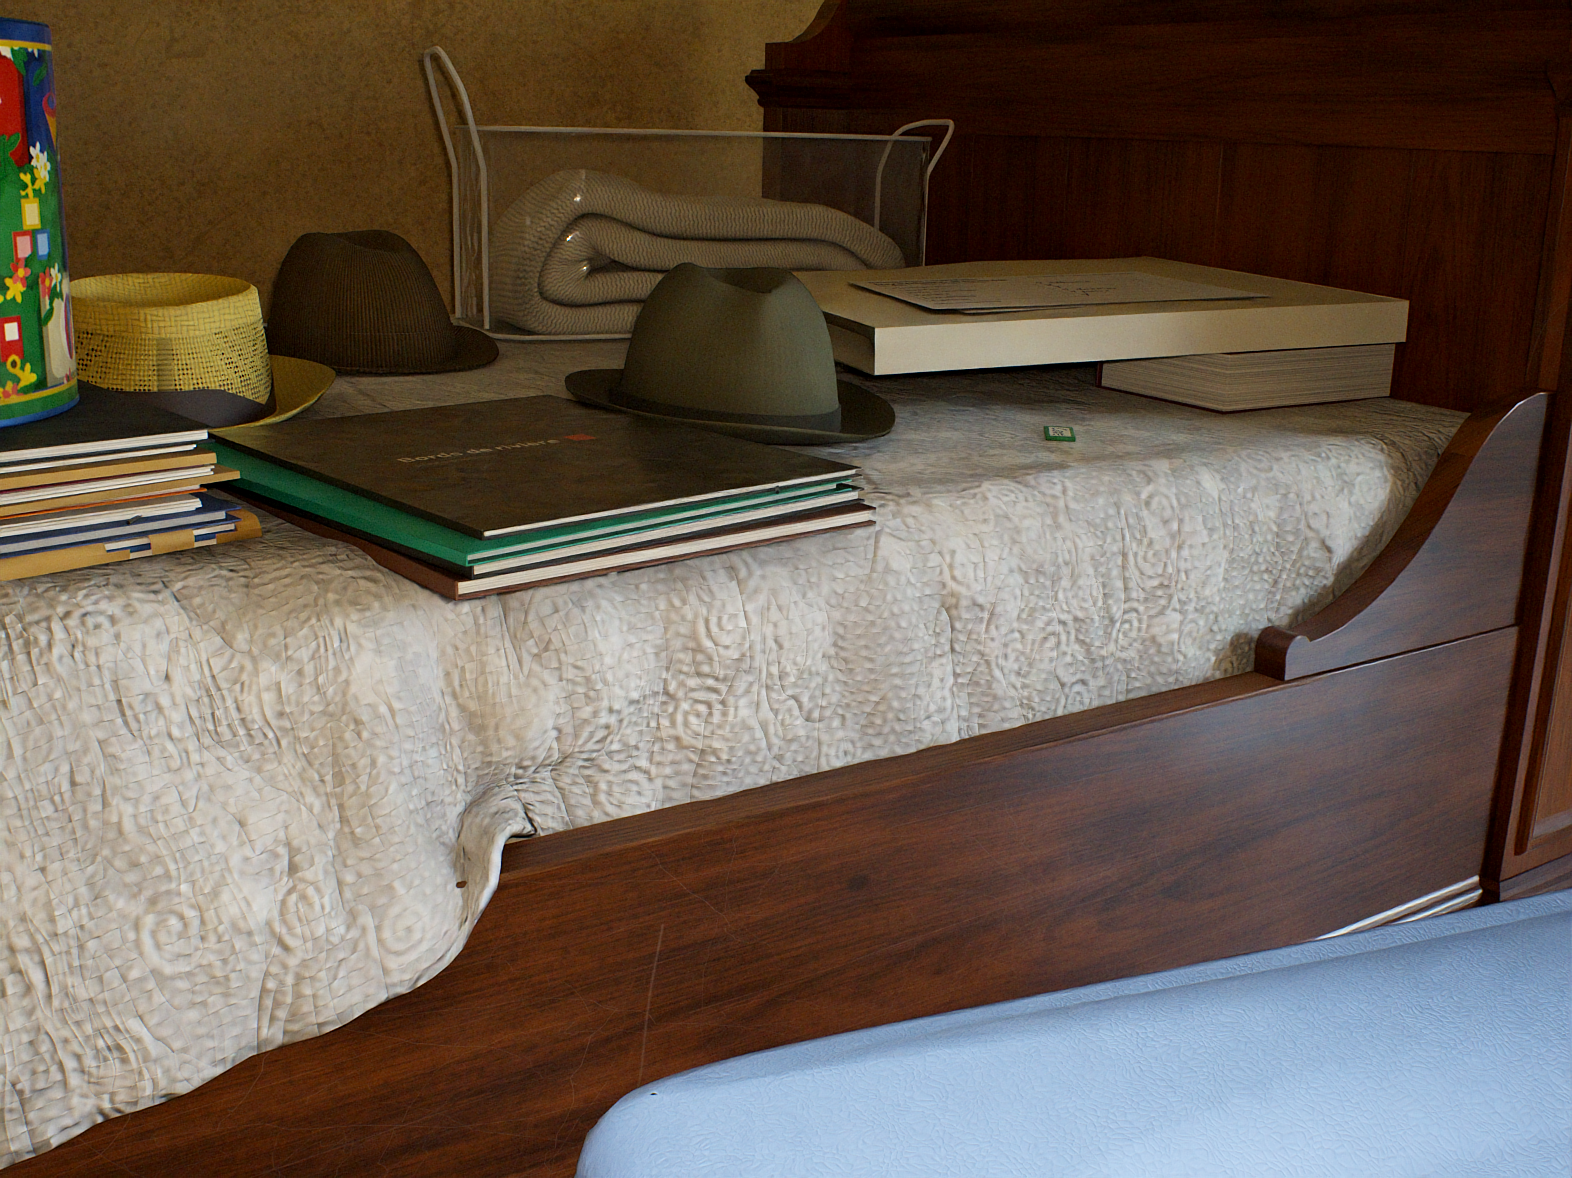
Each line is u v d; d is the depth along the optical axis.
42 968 0.681
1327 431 1.270
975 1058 0.187
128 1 2.045
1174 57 1.652
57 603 0.721
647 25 2.257
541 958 0.832
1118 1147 0.169
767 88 2.074
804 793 0.917
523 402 1.117
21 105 0.785
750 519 0.875
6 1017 0.674
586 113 2.264
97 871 0.701
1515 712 1.307
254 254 2.177
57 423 0.815
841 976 0.954
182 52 2.081
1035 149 1.865
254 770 0.756
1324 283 1.553
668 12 2.262
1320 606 1.194
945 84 1.960
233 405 1.142
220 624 0.753
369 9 2.139
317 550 0.816
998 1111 0.177
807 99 2.089
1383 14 1.447
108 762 0.708
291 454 0.925
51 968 0.683
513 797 0.844
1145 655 1.095
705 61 2.296
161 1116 0.735
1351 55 1.475
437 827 0.805
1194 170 1.670
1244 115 1.590
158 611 0.742
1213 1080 0.180
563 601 0.830
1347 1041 0.188
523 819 0.842
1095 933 1.075
